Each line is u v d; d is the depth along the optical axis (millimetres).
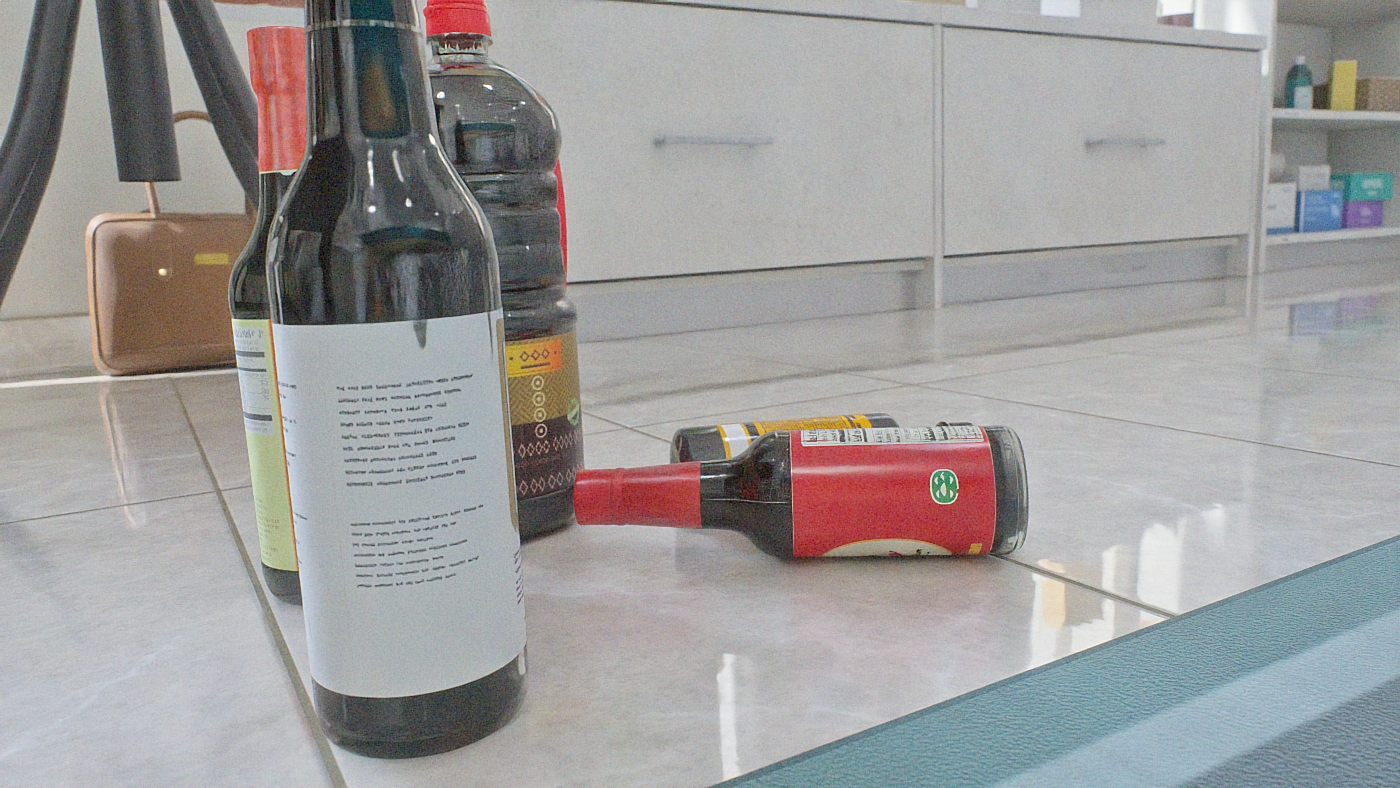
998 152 1735
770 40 1477
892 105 1606
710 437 537
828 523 450
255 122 803
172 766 312
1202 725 300
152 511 616
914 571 454
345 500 294
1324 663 336
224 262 1298
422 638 302
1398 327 1216
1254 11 2162
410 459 293
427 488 296
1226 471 600
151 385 1188
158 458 772
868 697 337
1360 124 2528
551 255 509
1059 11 2013
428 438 294
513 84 499
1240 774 273
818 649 376
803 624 400
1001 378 971
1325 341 1125
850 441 460
